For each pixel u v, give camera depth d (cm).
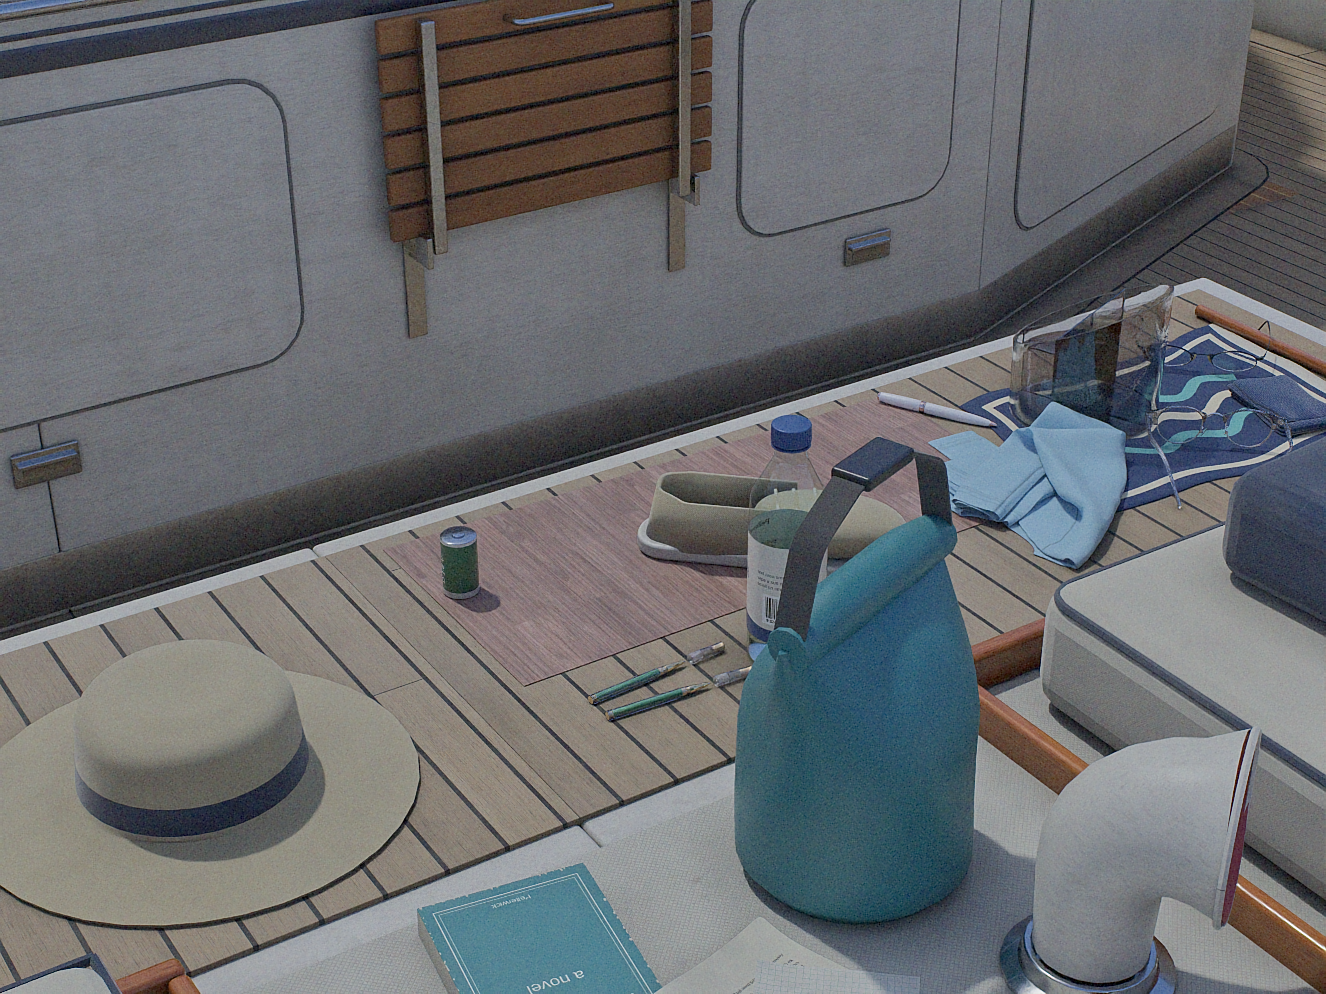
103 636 184.4
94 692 159.6
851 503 136.8
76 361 282.8
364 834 158.5
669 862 156.5
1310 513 160.0
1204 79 430.4
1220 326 240.9
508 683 177.6
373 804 161.5
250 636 184.3
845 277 355.5
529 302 321.1
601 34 303.4
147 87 272.7
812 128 336.9
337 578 192.9
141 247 281.1
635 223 326.0
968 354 236.4
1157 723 160.6
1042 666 172.0
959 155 358.2
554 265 320.8
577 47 302.1
